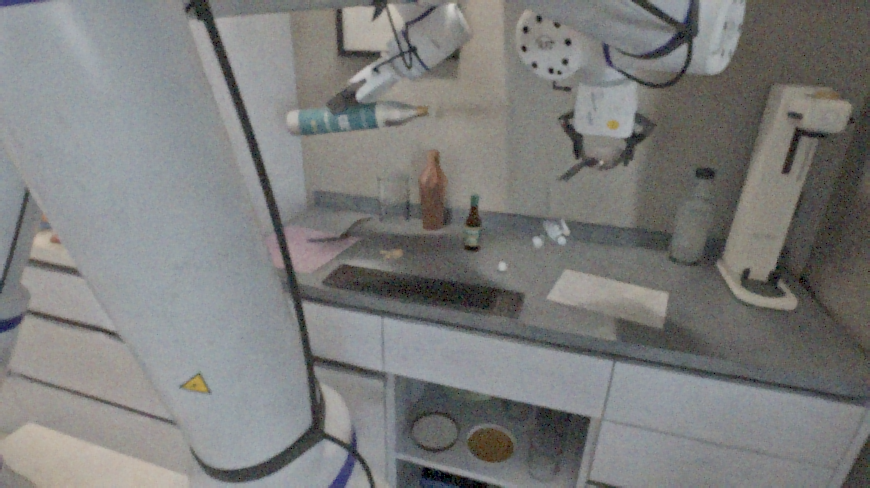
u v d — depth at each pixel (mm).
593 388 936
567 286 1050
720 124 1124
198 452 372
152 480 764
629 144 798
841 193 1067
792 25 1011
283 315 363
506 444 1205
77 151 232
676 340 862
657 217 1249
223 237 295
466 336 976
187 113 261
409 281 1041
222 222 293
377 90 1004
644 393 907
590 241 1305
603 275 1108
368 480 436
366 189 1471
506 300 974
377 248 1216
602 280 1083
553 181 1293
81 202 245
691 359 826
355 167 1452
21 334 1277
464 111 1290
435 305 954
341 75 1352
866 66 999
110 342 1167
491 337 964
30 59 208
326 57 1345
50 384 1414
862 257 960
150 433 1272
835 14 982
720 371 819
